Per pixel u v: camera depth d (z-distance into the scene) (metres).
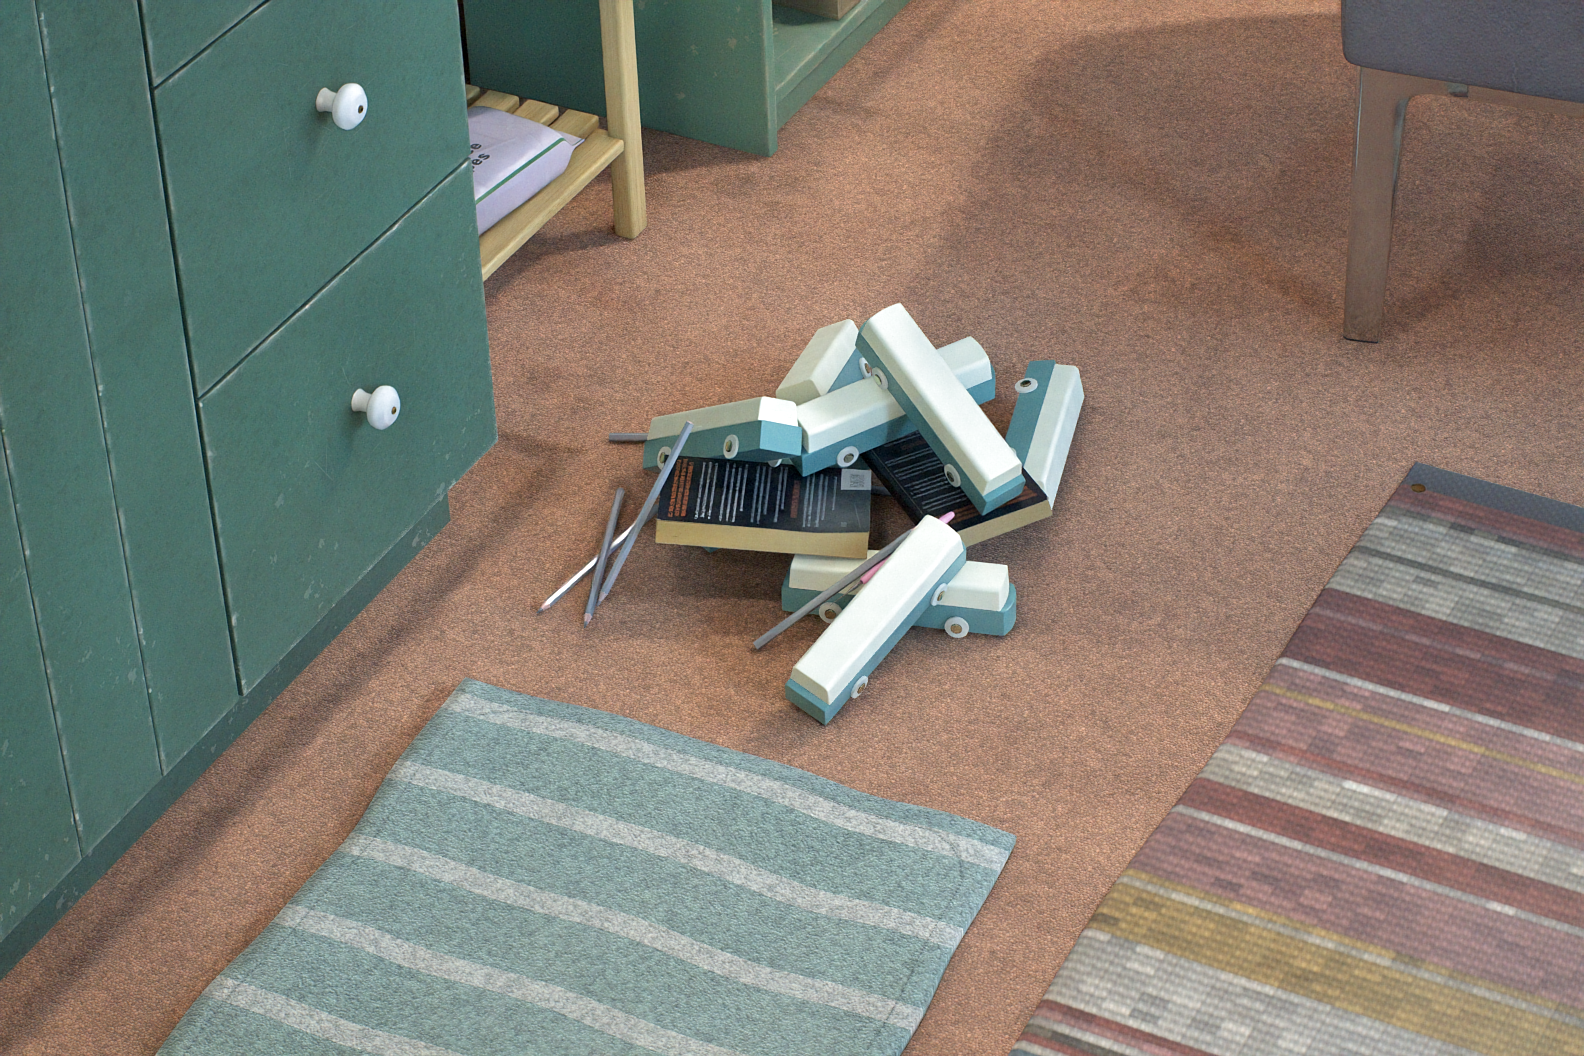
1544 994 2.798
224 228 2.795
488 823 2.999
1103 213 3.703
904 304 3.586
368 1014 2.831
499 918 2.913
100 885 2.968
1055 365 3.406
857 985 2.831
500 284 3.642
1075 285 3.602
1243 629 3.172
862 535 3.174
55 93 2.563
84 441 2.704
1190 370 3.481
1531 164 3.751
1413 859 2.926
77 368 2.672
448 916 2.916
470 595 3.251
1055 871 2.940
